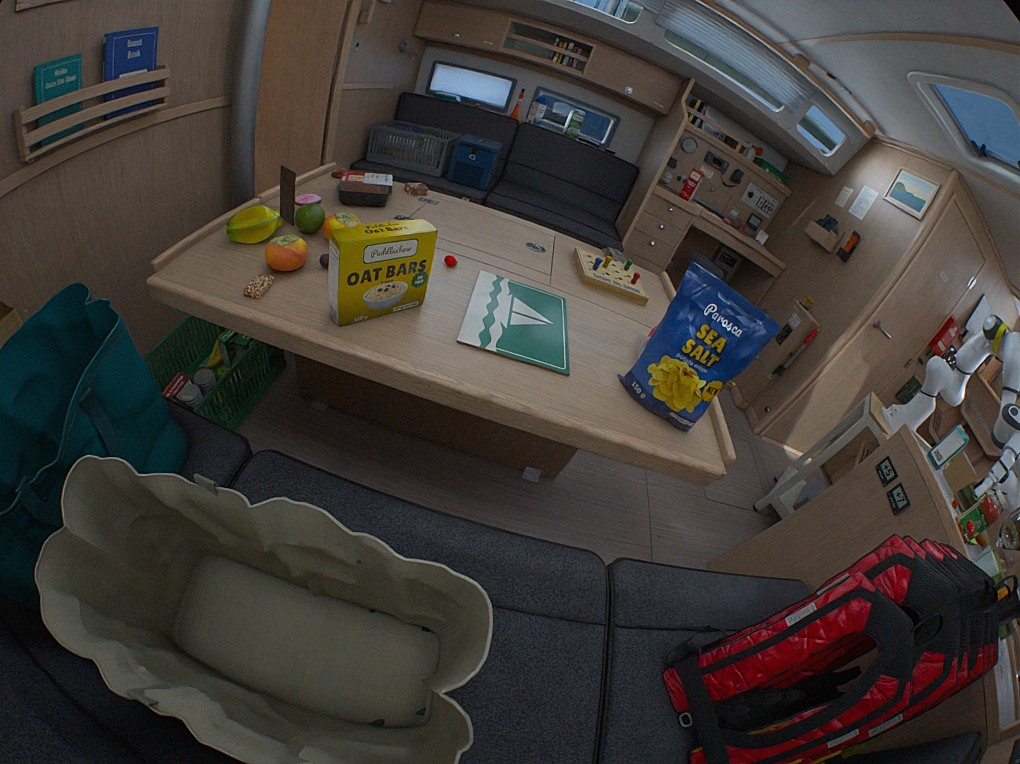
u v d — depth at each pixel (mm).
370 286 474
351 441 1164
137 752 129
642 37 1252
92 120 328
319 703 352
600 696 477
